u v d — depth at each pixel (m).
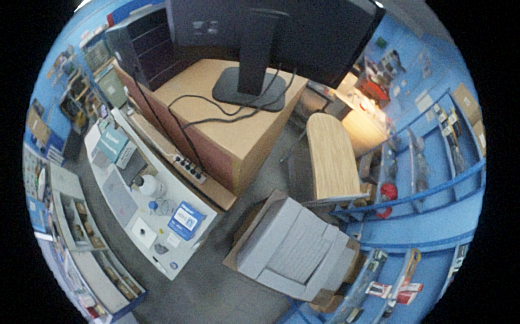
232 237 1.407
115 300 0.370
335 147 1.040
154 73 0.286
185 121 0.320
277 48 0.245
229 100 0.327
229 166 0.413
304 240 0.542
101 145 0.356
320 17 0.155
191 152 0.669
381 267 0.617
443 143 0.469
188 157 0.932
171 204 0.439
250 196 1.665
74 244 0.386
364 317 0.352
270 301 1.174
